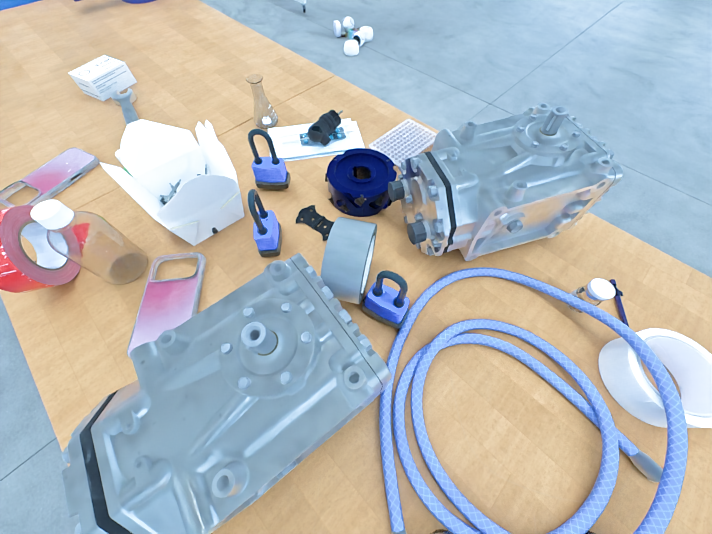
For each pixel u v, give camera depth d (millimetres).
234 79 697
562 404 332
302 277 255
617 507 286
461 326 358
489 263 429
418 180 356
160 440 204
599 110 2210
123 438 206
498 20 3034
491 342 357
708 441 313
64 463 1088
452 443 313
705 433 317
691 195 1759
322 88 674
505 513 284
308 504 288
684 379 336
